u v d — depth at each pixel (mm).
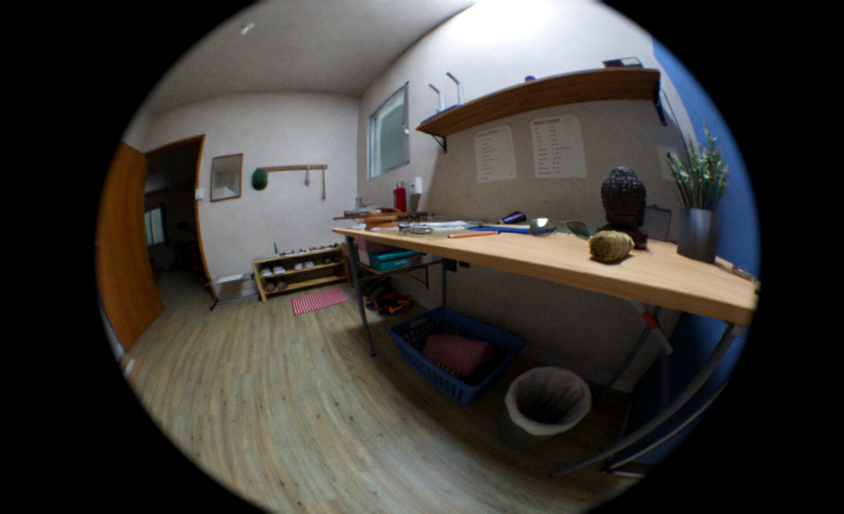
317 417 447
